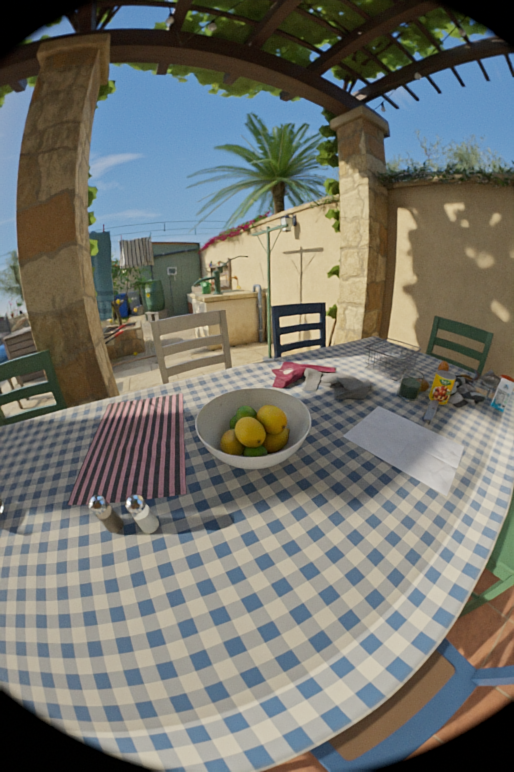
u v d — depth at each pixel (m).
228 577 0.255
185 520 0.345
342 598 0.215
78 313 0.783
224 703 0.082
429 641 0.116
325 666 0.127
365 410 0.651
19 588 0.132
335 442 0.533
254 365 0.964
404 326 1.679
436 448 0.469
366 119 0.998
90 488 0.376
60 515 0.297
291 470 0.460
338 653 0.141
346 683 0.099
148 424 0.602
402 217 1.369
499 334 0.995
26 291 0.612
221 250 4.773
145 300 5.954
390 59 0.492
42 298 0.667
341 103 0.928
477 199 0.817
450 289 1.242
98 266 1.445
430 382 0.796
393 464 0.447
